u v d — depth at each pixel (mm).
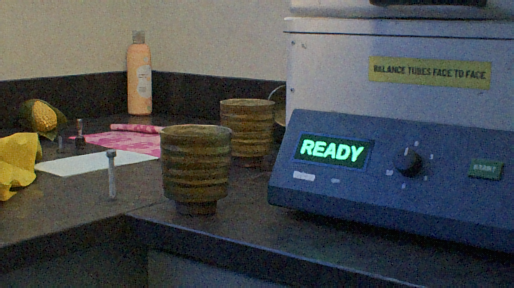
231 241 748
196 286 830
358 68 792
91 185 968
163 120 1531
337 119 809
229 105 1062
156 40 1644
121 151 1186
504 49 695
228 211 850
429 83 745
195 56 1580
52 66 1495
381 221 743
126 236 844
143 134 1352
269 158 1153
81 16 1536
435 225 708
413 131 754
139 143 1258
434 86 743
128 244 923
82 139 1207
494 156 698
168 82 1609
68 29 1515
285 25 1429
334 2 802
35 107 1308
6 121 1403
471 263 683
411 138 752
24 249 743
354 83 798
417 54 749
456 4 684
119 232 841
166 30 1621
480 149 708
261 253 726
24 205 867
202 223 802
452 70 728
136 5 1651
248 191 944
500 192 682
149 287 878
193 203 828
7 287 769
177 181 814
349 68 799
